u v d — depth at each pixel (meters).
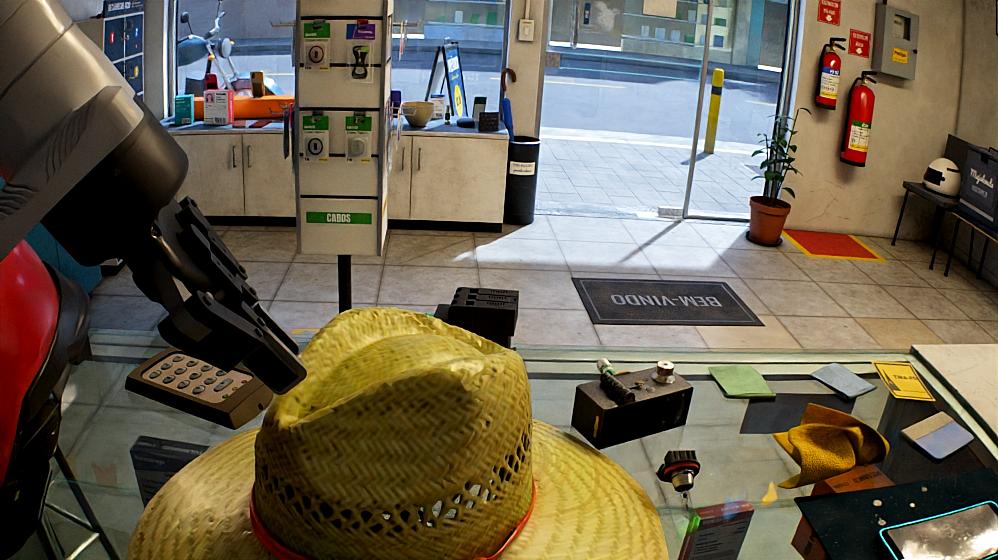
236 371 0.680
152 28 3.785
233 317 0.323
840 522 0.528
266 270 3.391
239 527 0.450
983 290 3.798
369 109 2.077
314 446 0.380
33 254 0.443
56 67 0.252
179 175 0.308
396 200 3.897
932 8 3.891
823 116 4.217
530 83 4.079
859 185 4.419
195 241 0.325
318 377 0.419
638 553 0.488
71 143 0.232
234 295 0.344
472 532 0.418
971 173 3.630
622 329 3.029
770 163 4.125
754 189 5.418
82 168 0.237
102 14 2.968
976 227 3.588
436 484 0.393
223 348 0.339
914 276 3.906
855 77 4.110
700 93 4.222
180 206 0.367
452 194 3.901
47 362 0.418
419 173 3.843
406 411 0.397
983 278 4.008
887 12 3.793
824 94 4.024
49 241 2.447
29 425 0.406
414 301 3.167
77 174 0.237
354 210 2.193
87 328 0.494
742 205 4.955
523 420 0.444
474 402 0.405
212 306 0.304
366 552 0.392
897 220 4.536
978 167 3.548
